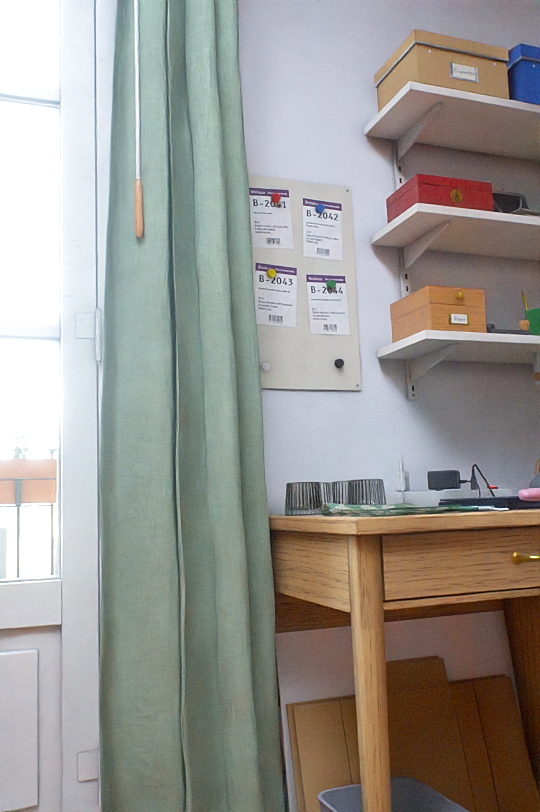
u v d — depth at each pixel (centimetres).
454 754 165.3
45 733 150.4
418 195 169.7
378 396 184.4
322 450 177.3
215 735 141.1
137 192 144.0
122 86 151.8
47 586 152.9
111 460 140.8
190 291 151.0
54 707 151.7
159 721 134.0
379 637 115.4
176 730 133.8
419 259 193.7
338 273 184.2
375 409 183.6
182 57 155.6
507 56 180.7
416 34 172.0
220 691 138.5
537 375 180.5
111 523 139.3
